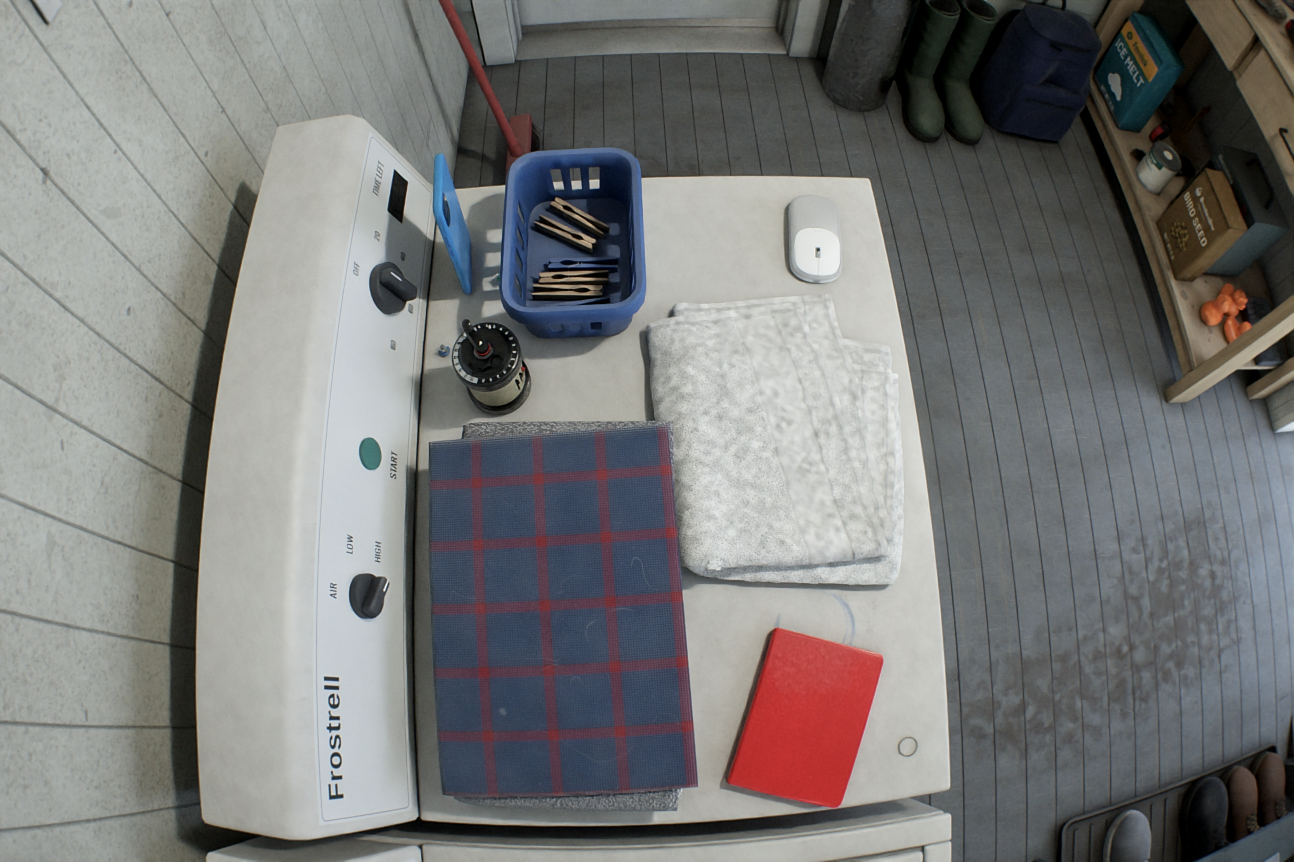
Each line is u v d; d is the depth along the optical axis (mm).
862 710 651
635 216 744
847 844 619
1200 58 1785
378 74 1282
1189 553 1605
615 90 2057
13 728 363
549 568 650
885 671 675
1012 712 1496
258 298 633
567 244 823
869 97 1978
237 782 493
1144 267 1888
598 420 759
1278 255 1626
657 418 741
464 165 1969
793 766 635
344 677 582
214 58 688
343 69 1102
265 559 555
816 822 683
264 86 826
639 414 761
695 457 708
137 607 565
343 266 668
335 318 649
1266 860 920
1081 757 1449
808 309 795
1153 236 1737
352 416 656
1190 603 1560
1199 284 1683
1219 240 1472
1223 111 1759
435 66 1704
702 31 2139
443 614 636
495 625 633
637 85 2064
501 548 655
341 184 681
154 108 585
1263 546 1601
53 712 416
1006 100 1898
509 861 615
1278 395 1686
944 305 1830
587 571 649
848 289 808
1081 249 1900
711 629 691
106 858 428
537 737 601
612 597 642
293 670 532
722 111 2032
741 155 1977
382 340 716
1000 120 1972
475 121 2023
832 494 701
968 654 1545
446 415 760
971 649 1548
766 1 2045
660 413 739
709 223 835
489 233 831
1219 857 942
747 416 726
